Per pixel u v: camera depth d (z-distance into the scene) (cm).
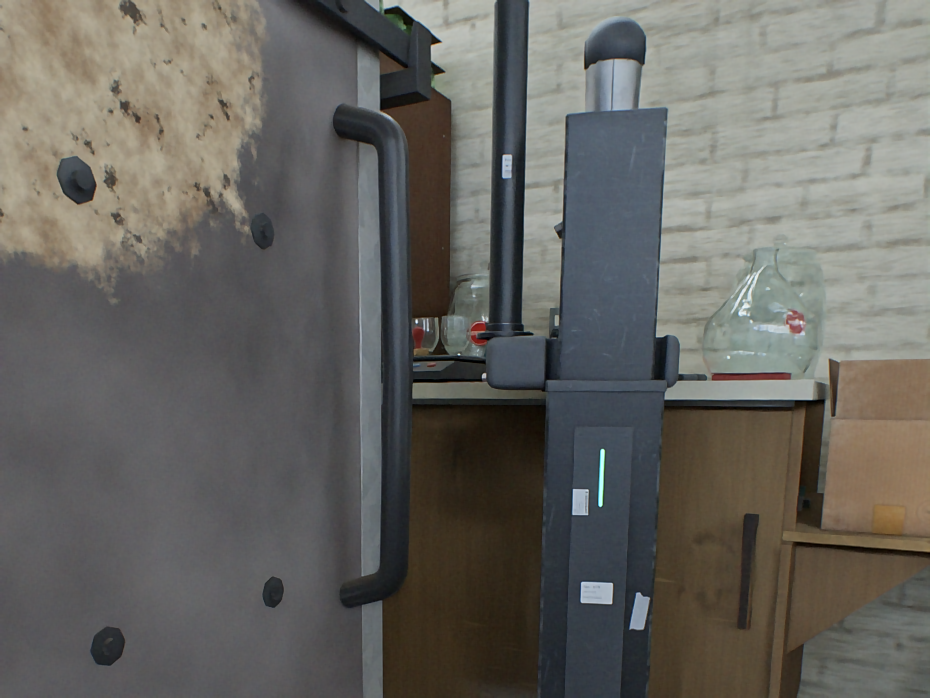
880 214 203.2
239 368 72.4
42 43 53.2
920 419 142.2
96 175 57.7
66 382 57.0
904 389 142.4
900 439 144.2
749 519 146.6
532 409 171.2
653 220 111.8
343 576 90.0
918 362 140.4
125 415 61.8
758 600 154.4
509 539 178.3
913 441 143.2
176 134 63.7
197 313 67.4
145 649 65.5
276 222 75.0
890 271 203.8
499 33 117.1
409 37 88.8
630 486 117.0
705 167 221.2
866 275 206.7
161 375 64.5
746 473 152.0
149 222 62.2
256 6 70.3
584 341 116.3
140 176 61.0
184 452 67.4
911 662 214.4
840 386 147.5
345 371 86.9
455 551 185.5
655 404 114.4
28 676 56.4
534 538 175.3
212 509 70.9
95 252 58.2
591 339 116.1
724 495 154.6
